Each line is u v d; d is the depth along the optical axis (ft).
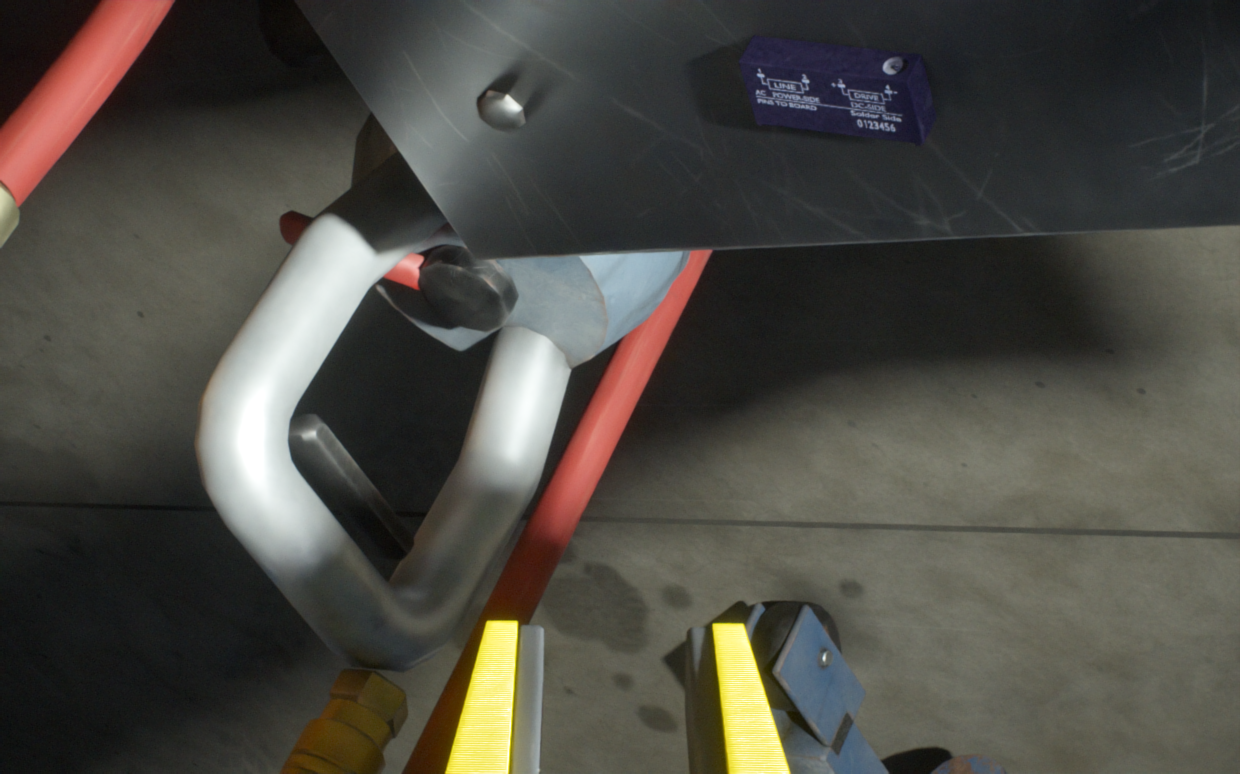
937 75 2.139
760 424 8.013
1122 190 2.150
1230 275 6.712
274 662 10.552
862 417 7.780
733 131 2.290
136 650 10.992
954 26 2.091
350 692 2.810
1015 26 2.064
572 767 10.180
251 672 10.704
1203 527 7.513
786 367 7.750
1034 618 8.185
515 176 2.460
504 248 2.550
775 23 2.170
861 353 7.558
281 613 10.213
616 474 8.539
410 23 2.358
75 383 9.534
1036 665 8.372
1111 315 7.006
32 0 7.918
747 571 8.650
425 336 8.396
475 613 9.589
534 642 0.703
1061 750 8.681
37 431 9.921
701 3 2.188
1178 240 6.694
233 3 7.537
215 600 10.359
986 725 8.754
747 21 2.182
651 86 2.290
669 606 9.010
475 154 2.460
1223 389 7.043
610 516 8.740
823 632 8.524
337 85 7.623
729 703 0.664
